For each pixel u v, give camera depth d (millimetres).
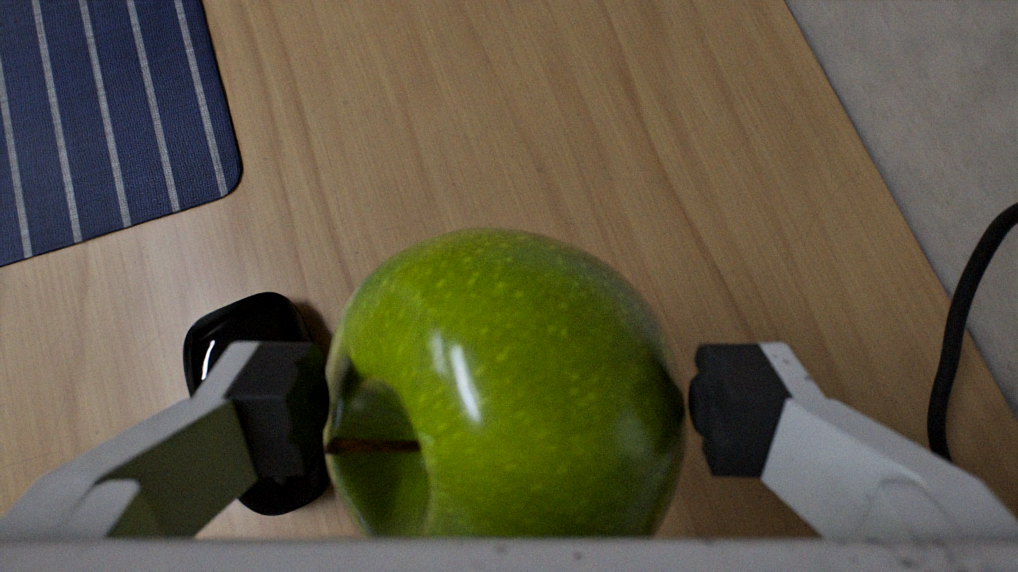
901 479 75
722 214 305
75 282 305
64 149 319
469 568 54
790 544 57
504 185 311
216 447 88
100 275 305
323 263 304
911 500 70
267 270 304
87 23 336
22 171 317
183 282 303
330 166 316
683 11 331
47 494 71
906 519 68
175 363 294
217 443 88
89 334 299
